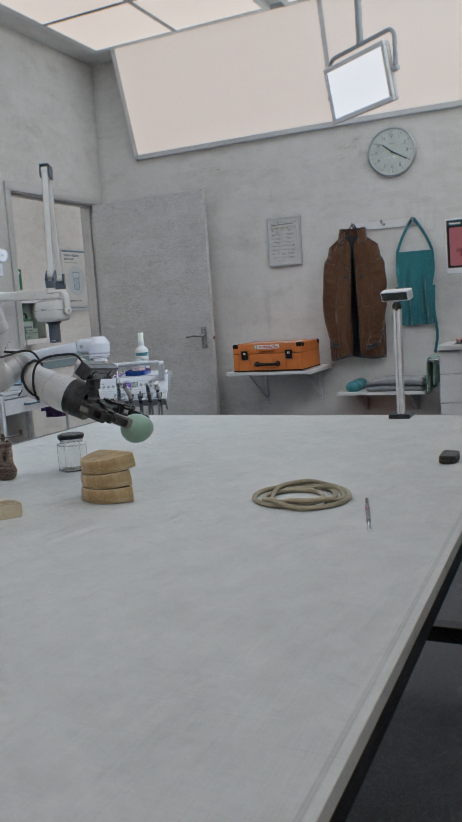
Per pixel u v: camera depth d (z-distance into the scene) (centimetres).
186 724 60.3
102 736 59.3
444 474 139.9
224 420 229.1
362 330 471.7
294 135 485.0
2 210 455.0
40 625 82.2
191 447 186.5
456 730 199.6
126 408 153.3
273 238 499.6
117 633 78.8
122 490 134.2
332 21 443.4
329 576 91.4
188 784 52.4
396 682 72.9
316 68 458.8
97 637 78.1
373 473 144.8
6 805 51.2
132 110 517.1
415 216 460.6
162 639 76.7
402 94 446.6
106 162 546.9
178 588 90.8
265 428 208.4
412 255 461.7
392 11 428.7
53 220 446.2
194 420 233.5
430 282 457.8
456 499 122.1
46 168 429.5
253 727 59.2
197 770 54.0
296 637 75.0
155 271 525.4
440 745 193.3
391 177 463.2
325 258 488.5
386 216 468.0
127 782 53.1
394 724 204.8
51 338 426.2
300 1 439.4
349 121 464.6
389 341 478.9
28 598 90.6
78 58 523.2
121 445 196.4
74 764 55.7
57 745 58.4
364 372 488.8
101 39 479.4
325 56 453.1
